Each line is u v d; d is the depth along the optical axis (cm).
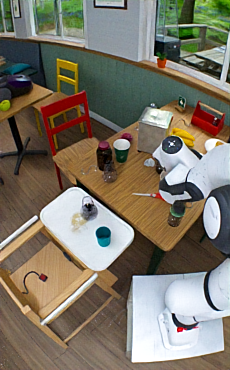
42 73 317.4
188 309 48.1
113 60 208.5
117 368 110.2
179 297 50.1
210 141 140.1
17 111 173.0
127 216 105.0
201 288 45.9
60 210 107.6
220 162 41.2
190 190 53.6
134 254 169.8
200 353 65.5
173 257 166.9
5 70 309.0
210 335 70.5
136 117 233.5
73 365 110.8
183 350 67.5
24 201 203.5
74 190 115.6
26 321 130.7
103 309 140.7
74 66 211.1
